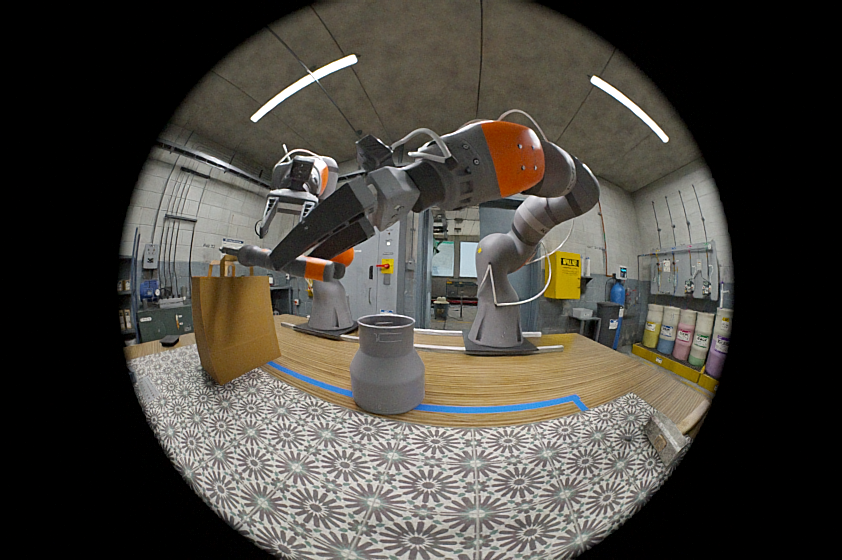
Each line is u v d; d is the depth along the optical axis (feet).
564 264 5.529
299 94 2.468
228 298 0.845
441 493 0.396
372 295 6.506
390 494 0.379
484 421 0.884
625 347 5.500
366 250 6.475
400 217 0.682
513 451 0.592
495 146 0.505
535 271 6.763
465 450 0.656
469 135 0.505
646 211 4.175
